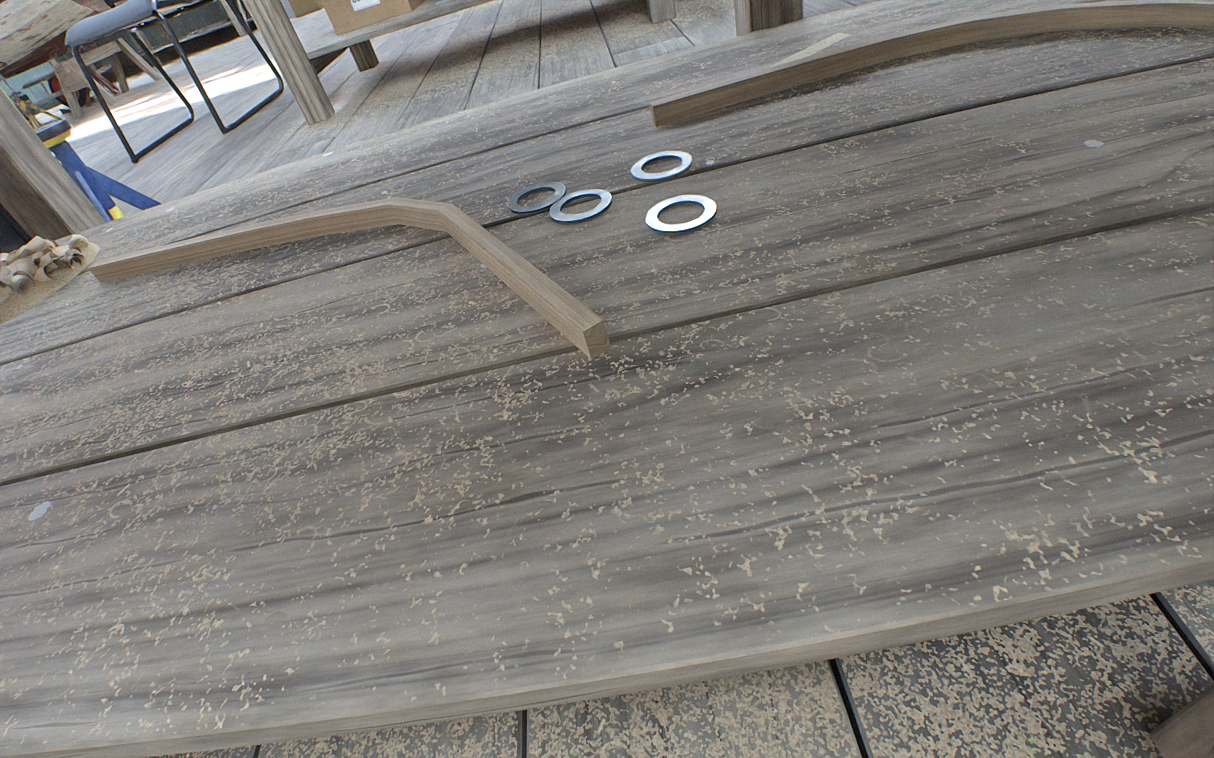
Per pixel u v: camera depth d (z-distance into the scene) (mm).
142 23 2314
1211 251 299
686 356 340
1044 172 390
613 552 258
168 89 4306
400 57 2527
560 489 291
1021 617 211
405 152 766
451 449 331
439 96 1797
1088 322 285
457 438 336
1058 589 201
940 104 502
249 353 471
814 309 343
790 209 430
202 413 422
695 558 246
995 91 497
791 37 741
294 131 1962
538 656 231
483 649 239
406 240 556
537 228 506
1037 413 255
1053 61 517
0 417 506
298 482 341
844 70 606
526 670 228
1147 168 366
